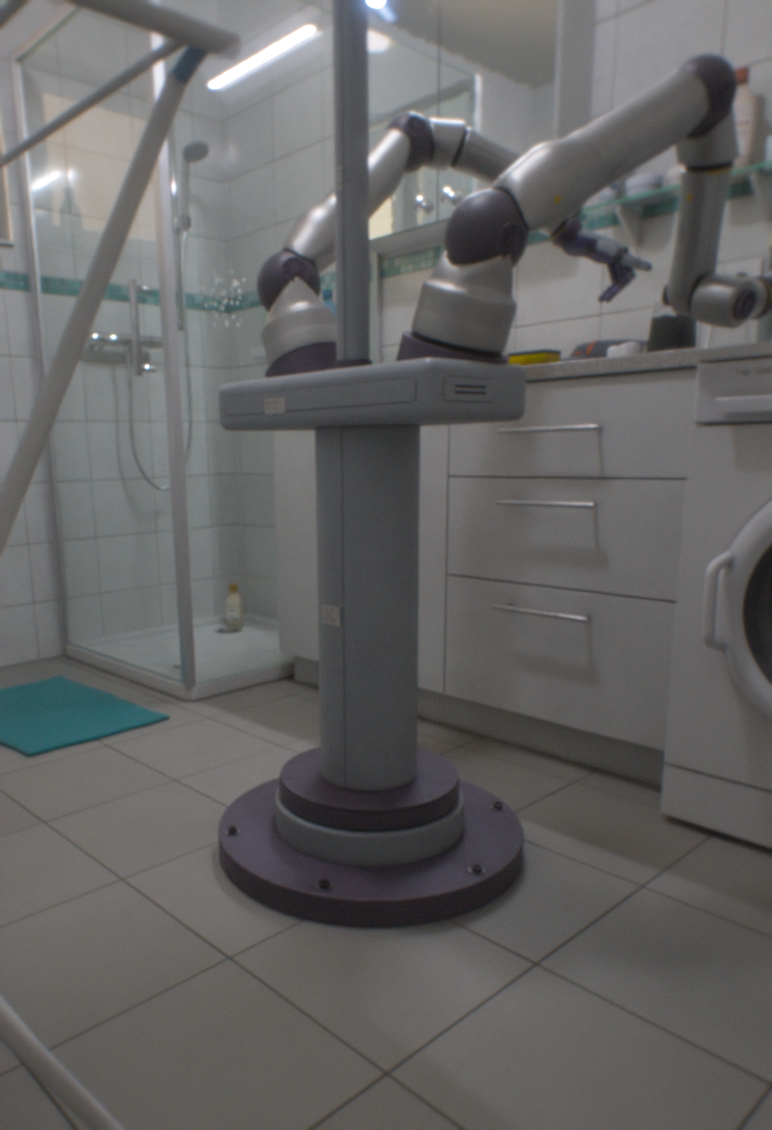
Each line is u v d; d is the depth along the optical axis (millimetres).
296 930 1236
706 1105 893
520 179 1087
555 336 2188
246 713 2260
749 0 1732
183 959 1174
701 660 1449
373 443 1257
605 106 1991
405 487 1291
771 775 1392
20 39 2545
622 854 1439
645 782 1739
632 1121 874
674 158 1894
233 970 1145
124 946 1208
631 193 1888
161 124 484
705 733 1465
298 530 2353
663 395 1521
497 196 1084
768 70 1727
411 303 2526
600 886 1337
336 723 1383
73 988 1116
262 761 1910
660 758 1706
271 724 2165
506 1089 922
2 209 2644
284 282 1396
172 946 1205
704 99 1119
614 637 1674
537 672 1827
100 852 1494
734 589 1343
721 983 1092
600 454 1632
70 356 469
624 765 1770
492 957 1160
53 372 467
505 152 1520
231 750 1986
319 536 1349
